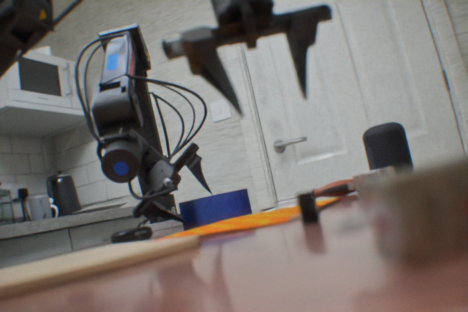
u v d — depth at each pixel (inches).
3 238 44.55
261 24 16.62
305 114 64.88
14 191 72.44
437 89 57.01
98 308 6.46
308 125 64.68
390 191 4.92
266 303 4.83
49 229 51.11
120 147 25.04
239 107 14.58
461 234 4.73
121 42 31.53
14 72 62.83
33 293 9.63
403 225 4.85
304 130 64.93
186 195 72.96
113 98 26.12
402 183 4.89
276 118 66.69
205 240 15.64
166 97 74.83
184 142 36.65
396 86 59.41
